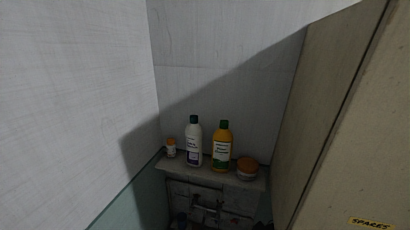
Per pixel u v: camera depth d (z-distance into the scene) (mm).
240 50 582
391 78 216
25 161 325
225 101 683
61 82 367
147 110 707
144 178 761
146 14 611
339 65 283
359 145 265
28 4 297
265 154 744
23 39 297
